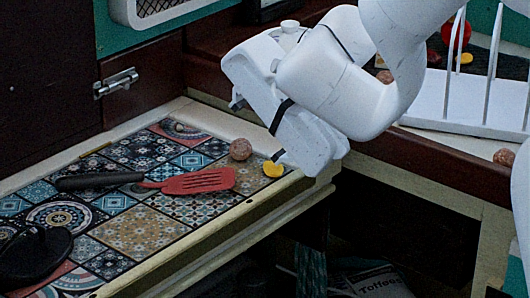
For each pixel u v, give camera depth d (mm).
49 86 1344
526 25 1673
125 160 1388
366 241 1598
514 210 779
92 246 1196
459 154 1270
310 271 1598
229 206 1283
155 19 1417
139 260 1171
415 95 1064
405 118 1402
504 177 1230
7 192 1308
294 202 1366
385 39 989
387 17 970
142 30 1468
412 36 980
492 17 1712
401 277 1846
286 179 1316
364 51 1142
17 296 1102
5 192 1306
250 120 1533
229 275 1466
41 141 1364
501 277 1320
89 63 1391
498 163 1284
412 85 1043
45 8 1294
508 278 1289
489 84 1343
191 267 1223
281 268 1762
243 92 1306
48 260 1148
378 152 1354
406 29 971
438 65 1602
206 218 1256
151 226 1238
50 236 1196
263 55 1264
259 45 1270
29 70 1306
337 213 1618
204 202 1291
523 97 1457
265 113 1296
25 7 1266
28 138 1342
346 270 1927
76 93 1389
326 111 1107
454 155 1272
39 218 1249
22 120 1324
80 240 1207
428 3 936
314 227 1492
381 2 969
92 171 1359
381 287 1774
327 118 1116
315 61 1089
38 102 1337
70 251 1180
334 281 1818
